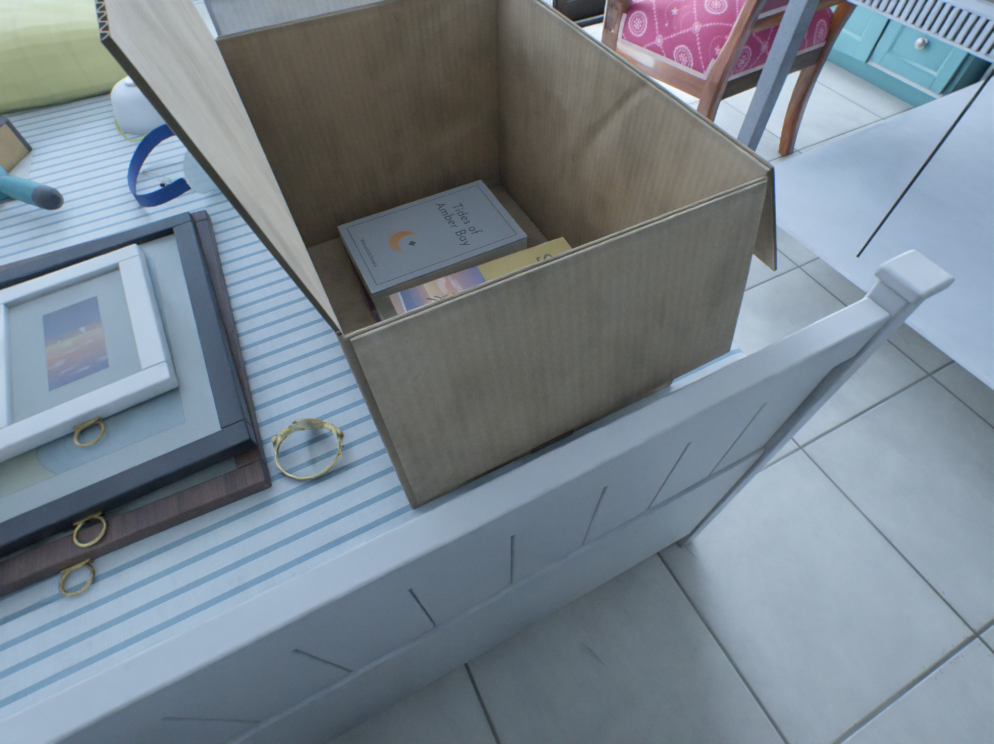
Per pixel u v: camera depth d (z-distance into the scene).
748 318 1.322
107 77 0.902
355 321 0.611
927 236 1.152
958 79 1.686
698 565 0.978
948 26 0.727
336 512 0.483
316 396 0.557
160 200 0.719
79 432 0.500
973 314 1.021
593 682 0.872
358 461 0.513
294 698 0.487
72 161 0.815
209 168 0.183
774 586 0.954
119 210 0.744
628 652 0.897
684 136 0.398
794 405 0.560
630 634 0.913
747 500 1.049
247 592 0.444
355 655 0.474
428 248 0.613
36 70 0.856
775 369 0.411
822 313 1.327
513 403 0.355
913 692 0.857
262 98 0.531
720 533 1.011
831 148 1.349
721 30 1.316
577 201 0.579
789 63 1.009
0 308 0.577
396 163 0.656
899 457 1.097
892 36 1.787
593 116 0.491
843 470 1.082
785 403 0.532
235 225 0.721
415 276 0.587
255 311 0.629
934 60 1.714
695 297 0.379
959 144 1.350
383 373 0.292
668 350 0.401
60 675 0.411
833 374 0.520
